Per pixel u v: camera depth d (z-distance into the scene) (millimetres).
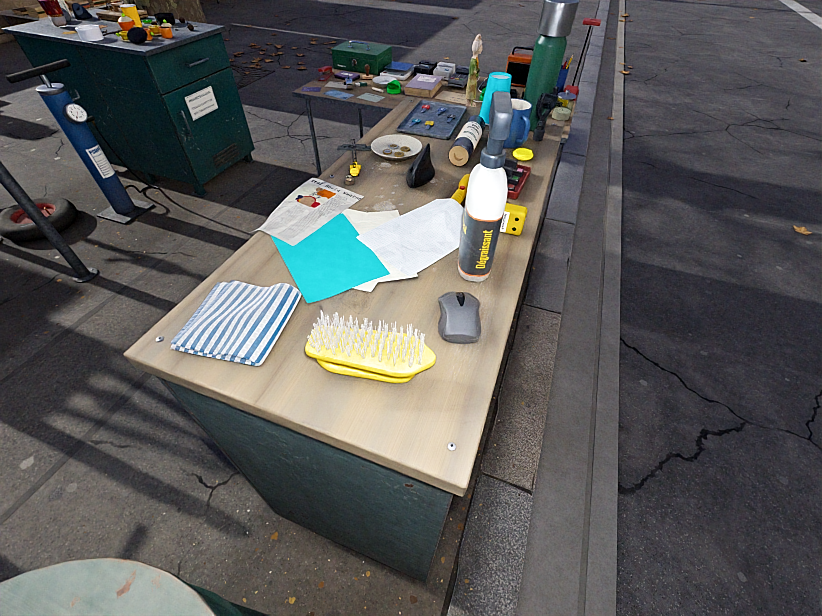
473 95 1585
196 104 2188
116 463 1315
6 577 1095
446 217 739
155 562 1126
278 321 558
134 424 1411
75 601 369
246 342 526
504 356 1653
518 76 1807
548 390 1549
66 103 1854
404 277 646
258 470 796
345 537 988
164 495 1249
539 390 1544
